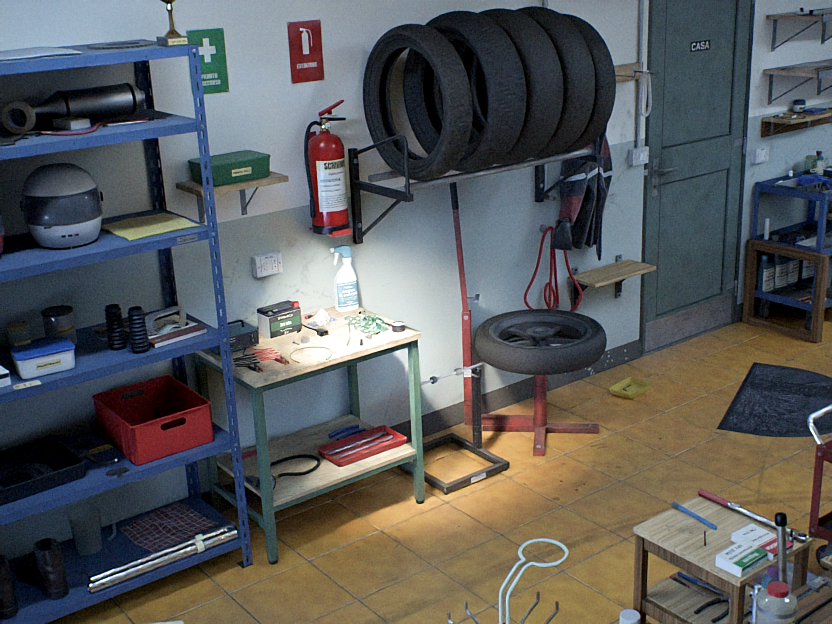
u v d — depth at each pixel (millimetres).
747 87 5878
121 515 4157
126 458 3753
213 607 3782
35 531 3956
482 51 4005
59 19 3572
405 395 4898
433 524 4263
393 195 4201
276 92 4129
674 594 3330
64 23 3585
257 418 3831
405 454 4311
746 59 5818
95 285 3870
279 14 4058
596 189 5142
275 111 4146
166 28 3803
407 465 4433
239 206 4149
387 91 4334
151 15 3759
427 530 4221
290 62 4132
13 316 3716
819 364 5668
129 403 4008
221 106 4003
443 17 4150
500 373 5238
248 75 4040
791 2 5933
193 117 3946
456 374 4617
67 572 3814
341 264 4507
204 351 4074
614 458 4740
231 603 3801
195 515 4163
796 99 6132
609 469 4644
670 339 5997
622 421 5099
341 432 4511
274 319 4165
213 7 3891
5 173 3585
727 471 4584
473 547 4095
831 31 6225
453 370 5043
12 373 3465
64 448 3739
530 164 4522
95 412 3927
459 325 4998
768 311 6324
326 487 4108
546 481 4564
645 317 5819
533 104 4141
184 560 3858
